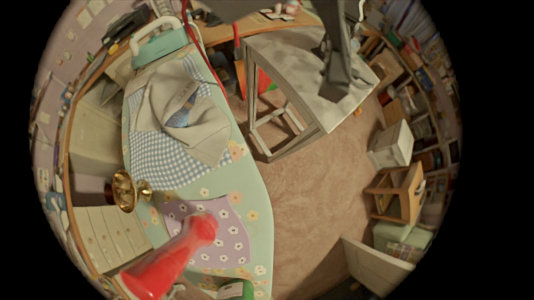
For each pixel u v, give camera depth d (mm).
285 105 1059
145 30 266
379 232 521
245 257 178
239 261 174
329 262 690
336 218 872
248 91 588
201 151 248
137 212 204
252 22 612
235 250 184
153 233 189
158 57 371
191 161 245
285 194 998
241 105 1270
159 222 201
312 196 973
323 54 286
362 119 1181
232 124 267
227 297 98
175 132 219
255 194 223
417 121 732
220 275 159
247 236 195
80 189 475
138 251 526
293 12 617
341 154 1074
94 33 391
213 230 147
